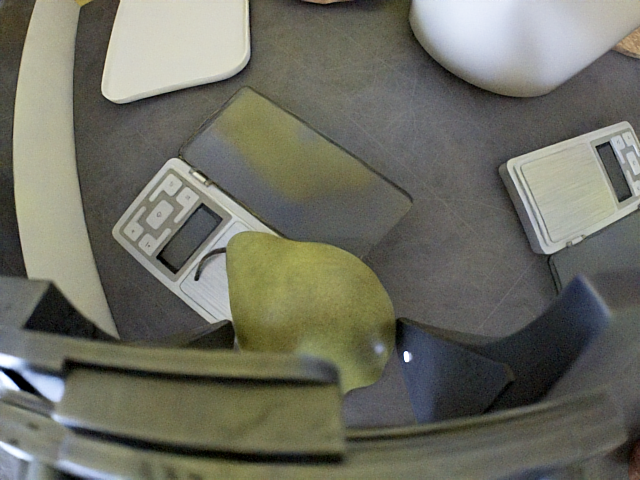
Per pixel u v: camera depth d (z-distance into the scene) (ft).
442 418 0.321
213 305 0.622
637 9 0.266
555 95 0.676
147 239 0.628
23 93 0.521
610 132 0.618
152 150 0.690
